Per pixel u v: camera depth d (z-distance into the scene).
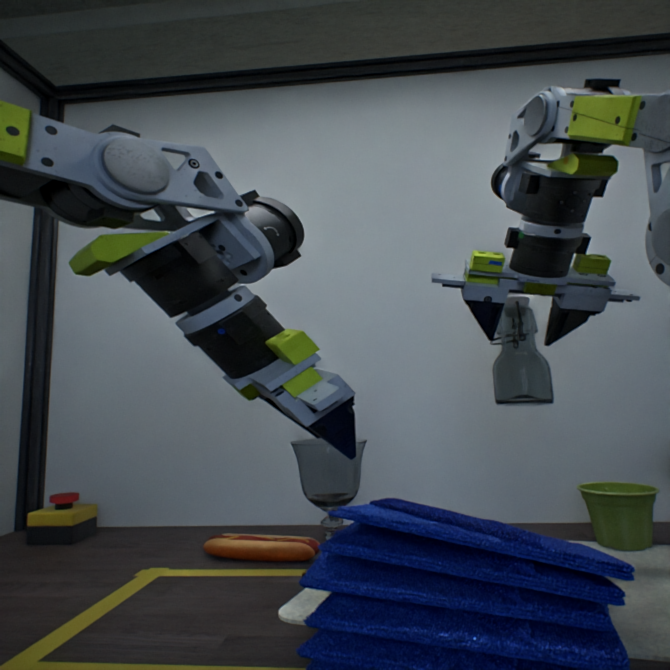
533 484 0.902
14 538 0.897
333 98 1.072
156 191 0.365
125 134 0.364
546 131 0.509
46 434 0.997
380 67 1.041
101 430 0.993
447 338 0.961
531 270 0.580
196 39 1.617
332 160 1.048
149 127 1.101
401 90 1.061
